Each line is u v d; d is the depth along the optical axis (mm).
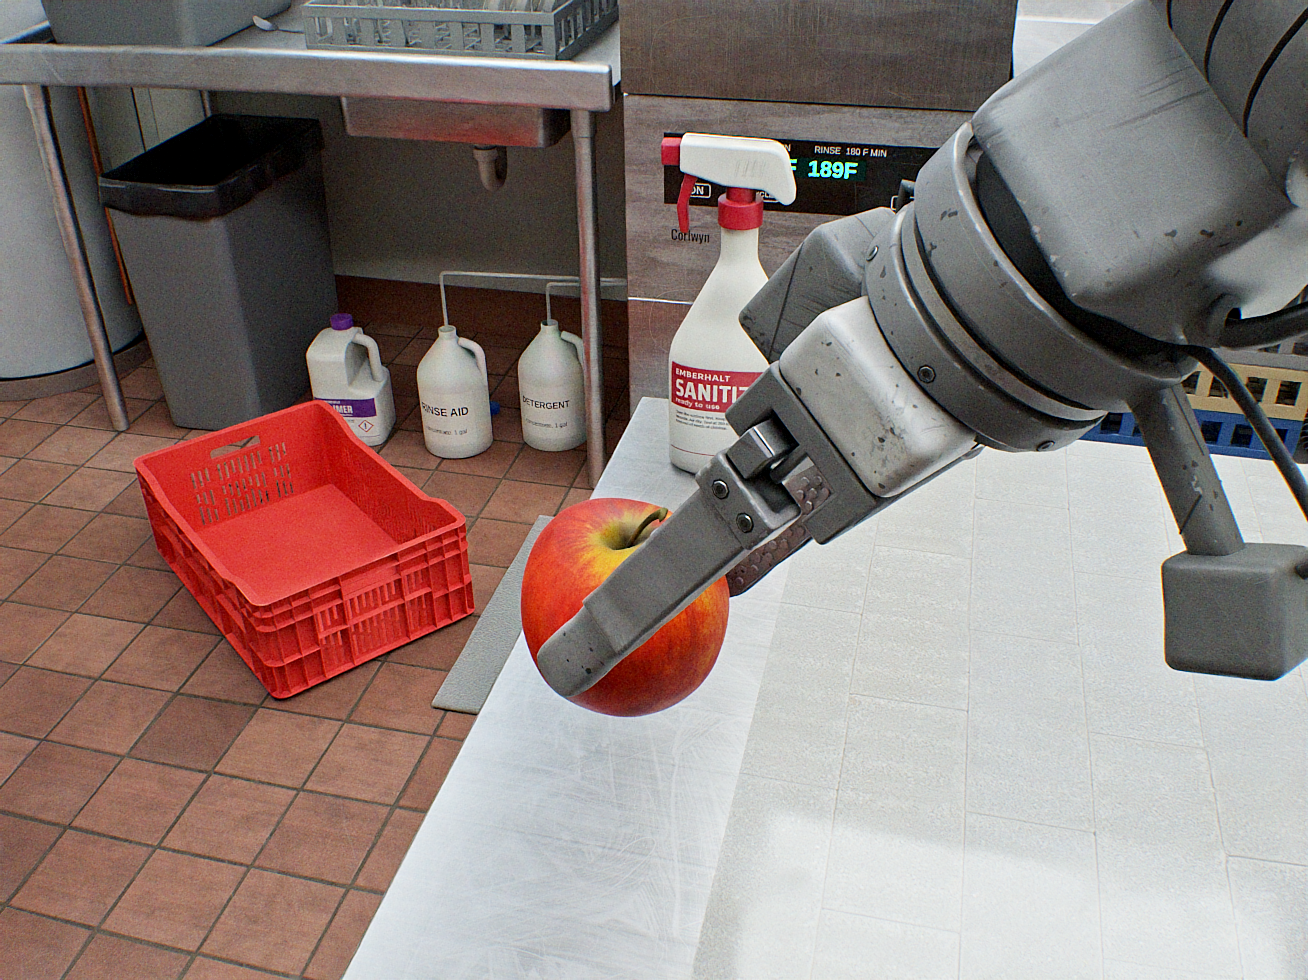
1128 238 222
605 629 324
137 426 2934
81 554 2495
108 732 2058
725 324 935
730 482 276
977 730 752
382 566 2122
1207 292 227
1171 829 683
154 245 2650
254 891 1777
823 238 279
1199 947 617
